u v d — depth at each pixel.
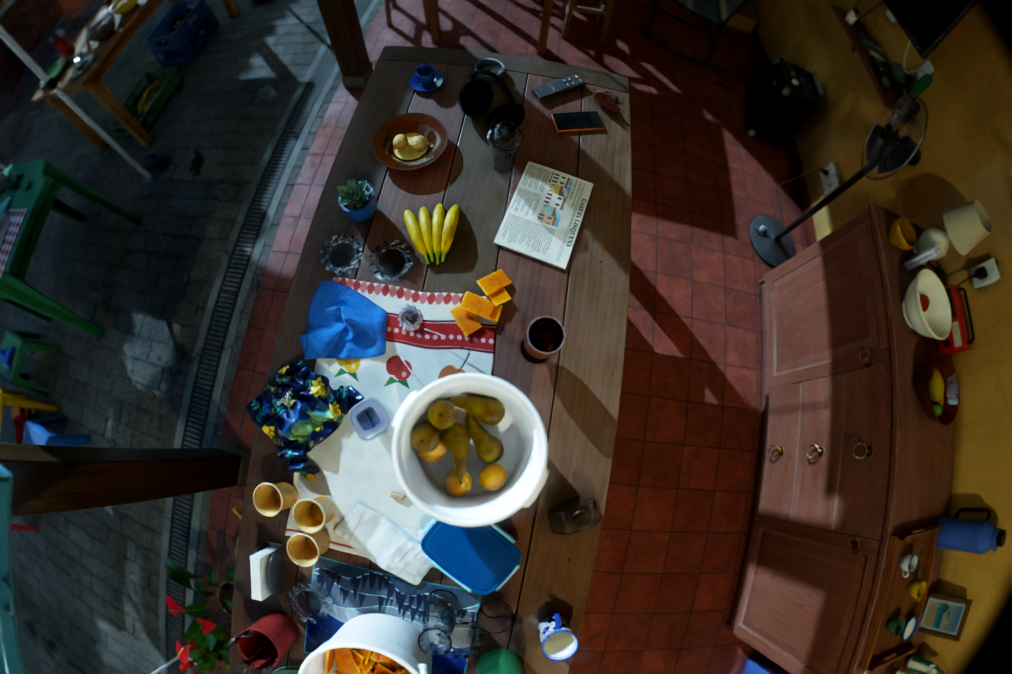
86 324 1.661
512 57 1.268
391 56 1.273
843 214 1.616
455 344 1.005
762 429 1.652
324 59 2.262
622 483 1.623
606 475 0.923
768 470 1.494
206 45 2.394
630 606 1.473
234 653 0.778
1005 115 0.545
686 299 1.836
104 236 1.952
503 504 0.757
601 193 1.119
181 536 1.526
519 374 0.988
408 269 1.057
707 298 1.838
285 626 0.774
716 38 2.030
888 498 0.802
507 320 1.022
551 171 1.126
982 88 0.622
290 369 0.969
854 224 1.154
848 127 1.522
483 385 0.818
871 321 1.046
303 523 0.817
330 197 1.116
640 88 2.194
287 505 0.849
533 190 1.109
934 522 0.743
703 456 1.644
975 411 0.741
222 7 2.545
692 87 2.219
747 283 1.861
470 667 0.795
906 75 0.992
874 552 0.789
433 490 0.838
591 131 1.179
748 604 1.315
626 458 1.651
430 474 0.914
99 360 1.748
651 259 1.888
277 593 0.800
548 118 1.191
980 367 0.748
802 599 1.022
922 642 0.612
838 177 1.626
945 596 0.588
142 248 1.922
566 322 1.020
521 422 0.883
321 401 0.949
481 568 0.808
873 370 1.005
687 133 2.106
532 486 0.722
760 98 1.958
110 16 1.451
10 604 0.230
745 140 2.114
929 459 0.804
